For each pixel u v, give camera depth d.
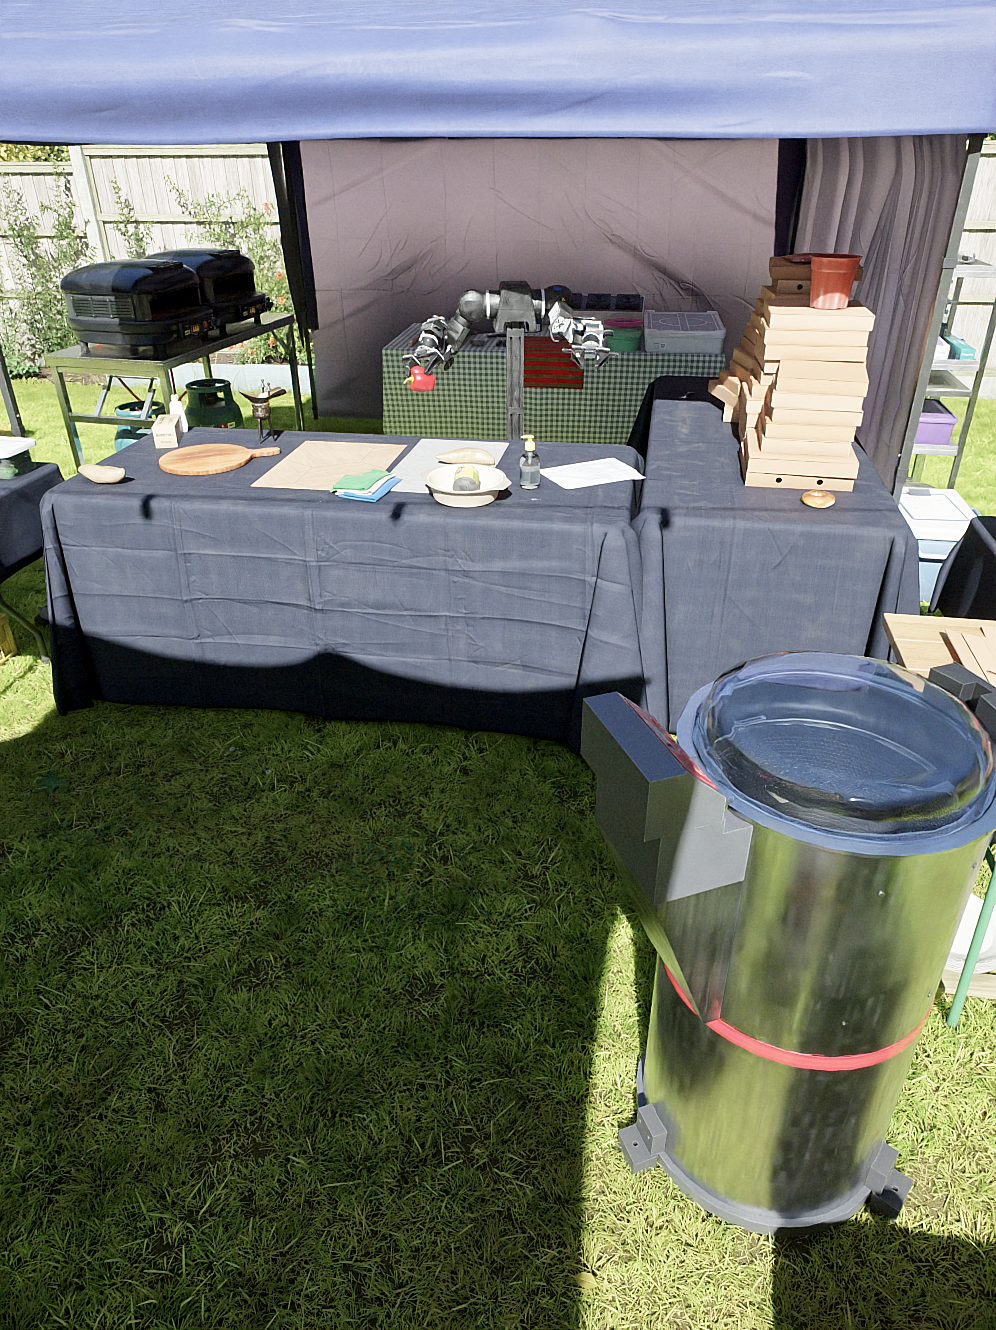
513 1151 1.686
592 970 2.049
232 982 2.040
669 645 2.688
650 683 2.680
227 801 2.596
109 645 2.899
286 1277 1.495
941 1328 1.426
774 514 2.554
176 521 2.680
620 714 1.198
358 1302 1.473
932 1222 1.580
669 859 1.159
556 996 2.002
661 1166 1.655
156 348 4.147
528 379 4.642
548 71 2.329
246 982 2.040
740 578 2.569
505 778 2.692
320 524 2.614
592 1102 1.770
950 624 1.928
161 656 2.911
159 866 2.339
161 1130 1.734
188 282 4.146
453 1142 1.710
